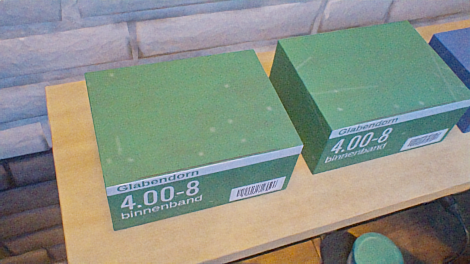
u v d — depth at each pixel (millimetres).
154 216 376
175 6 452
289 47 442
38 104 485
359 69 433
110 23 440
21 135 513
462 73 476
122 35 454
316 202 415
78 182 399
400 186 438
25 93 468
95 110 363
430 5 587
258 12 494
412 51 461
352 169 444
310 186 426
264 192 410
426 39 594
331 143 397
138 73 395
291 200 413
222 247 376
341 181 433
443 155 470
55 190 615
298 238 404
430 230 1175
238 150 355
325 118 388
